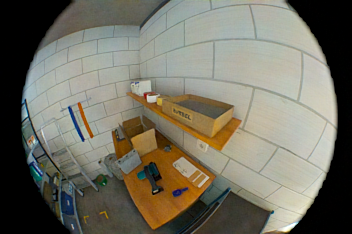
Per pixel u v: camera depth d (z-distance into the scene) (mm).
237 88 371
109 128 1152
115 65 922
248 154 403
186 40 472
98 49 660
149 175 522
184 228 560
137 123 1026
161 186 558
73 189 563
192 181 594
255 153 367
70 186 543
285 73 170
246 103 359
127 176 597
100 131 1056
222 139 279
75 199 462
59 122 526
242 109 383
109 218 532
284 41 106
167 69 715
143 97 811
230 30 266
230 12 203
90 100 842
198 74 514
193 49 468
